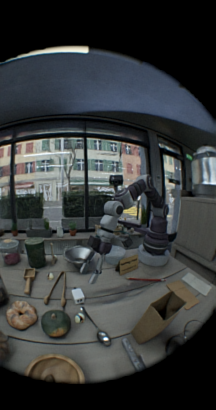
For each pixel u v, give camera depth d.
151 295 0.240
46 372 0.061
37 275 0.382
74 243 1.685
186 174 1.683
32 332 0.153
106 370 0.065
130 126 1.458
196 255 0.332
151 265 0.388
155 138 1.510
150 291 0.257
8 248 0.405
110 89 0.759
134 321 0.171
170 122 1.044
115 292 0.288
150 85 0.517
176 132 1.235
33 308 0.211
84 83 0.702
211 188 0.268
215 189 0.249
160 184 1.692
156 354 0.067
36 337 0.141
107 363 0.080
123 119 1.377
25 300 0.252
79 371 0.061
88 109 1.224
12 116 1.164
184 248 0.430
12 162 1.532
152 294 0.242
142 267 0.394
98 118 1.413
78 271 0.420
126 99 0.884
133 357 0.077
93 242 0.245
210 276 0.222
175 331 0.096
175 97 0.514
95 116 1.401
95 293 0.295
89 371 0.067
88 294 0.292
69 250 0.500
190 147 1.502
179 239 0.481
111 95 0.865
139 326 0.127
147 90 0.611
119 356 0.091
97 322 0.189
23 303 0.218
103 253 0.250
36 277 0.369
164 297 0.134
